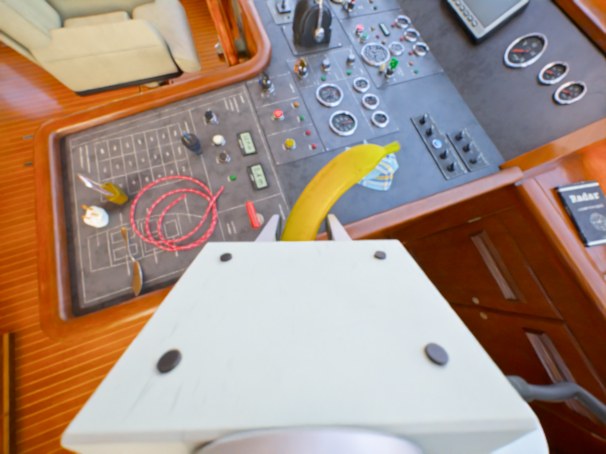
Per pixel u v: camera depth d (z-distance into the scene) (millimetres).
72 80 1010
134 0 1113
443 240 979
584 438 671
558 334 645
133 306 430
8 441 997
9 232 1342
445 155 590
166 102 596
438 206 540
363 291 78
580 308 572
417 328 64
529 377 786
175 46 1081
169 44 1073
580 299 563
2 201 1393
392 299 74
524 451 251
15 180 1437
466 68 671
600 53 514
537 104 579
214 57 1850
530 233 627
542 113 574
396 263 93
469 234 826
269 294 76
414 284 81
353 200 555
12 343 1172
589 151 675
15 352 1170
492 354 922
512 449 251
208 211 516
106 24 926
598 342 559
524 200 596
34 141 518
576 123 539
